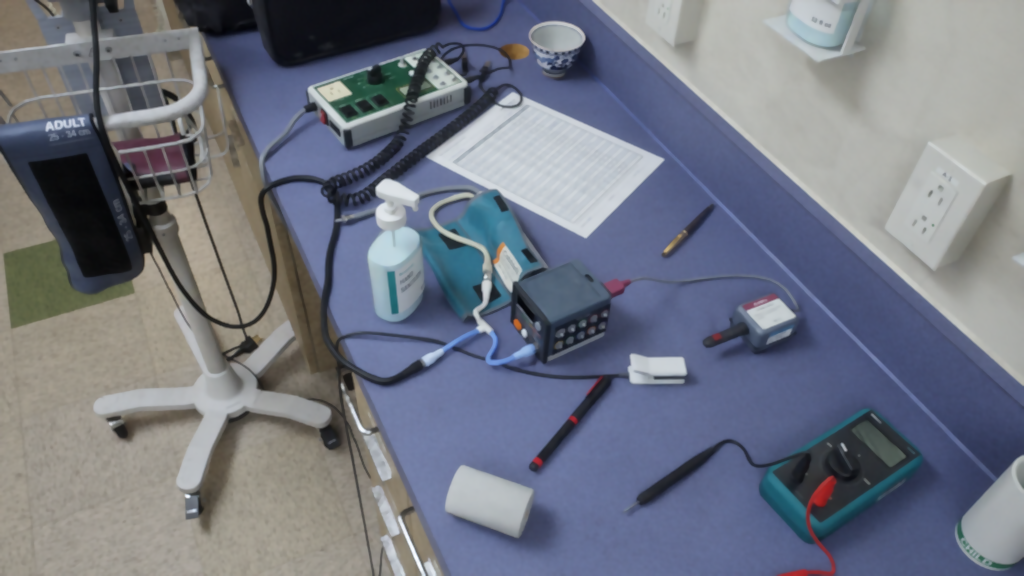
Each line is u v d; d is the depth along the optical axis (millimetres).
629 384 918
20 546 1702
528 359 938
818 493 774
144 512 1762
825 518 772
